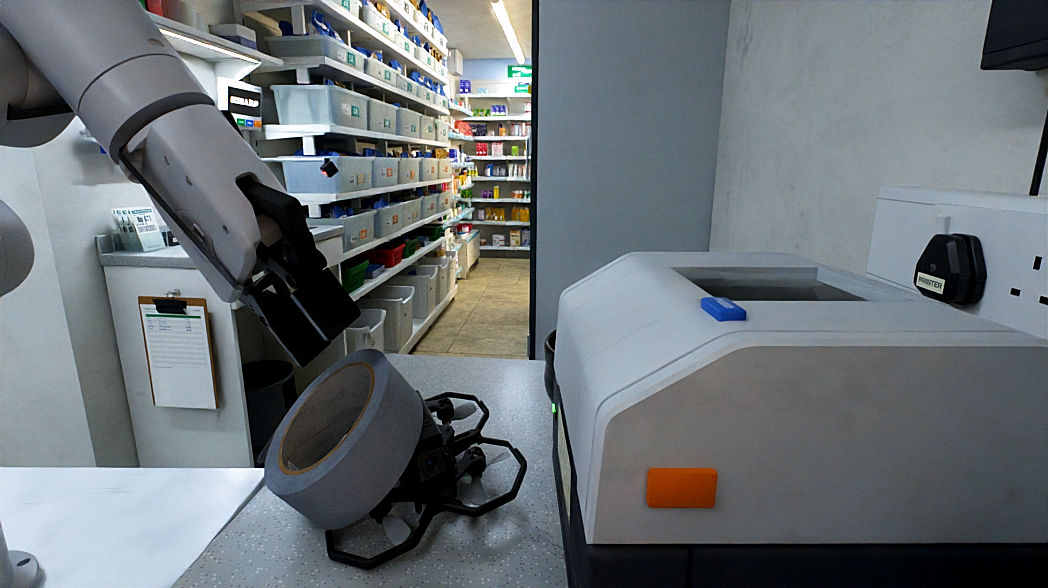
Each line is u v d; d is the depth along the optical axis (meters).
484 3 3.928
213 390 1.436
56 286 1.311
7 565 0.402
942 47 0.489
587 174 1.249
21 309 1.339
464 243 5.109
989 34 0.378
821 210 0.711
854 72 0.637
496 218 6.188
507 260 6.170
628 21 1.164
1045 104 0.383
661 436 0.195
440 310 3.842
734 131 1.084
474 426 0.465
